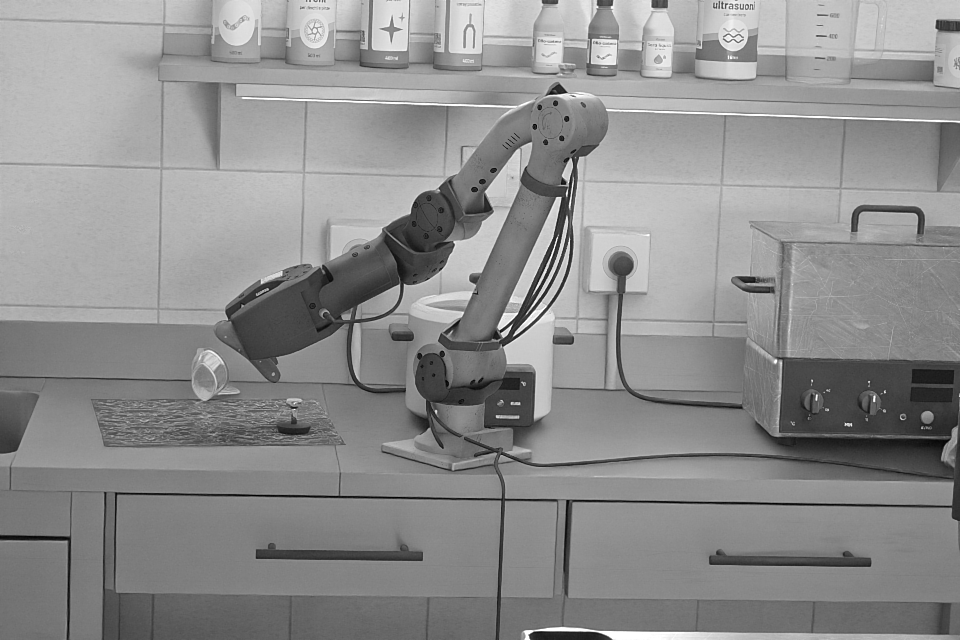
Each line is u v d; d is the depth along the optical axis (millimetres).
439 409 3007
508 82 3206
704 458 3080
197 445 3031
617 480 2957
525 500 2963
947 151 3487
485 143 2937
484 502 2957
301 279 2973
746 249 3521
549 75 3261
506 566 2973
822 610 3622
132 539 2921
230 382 3458
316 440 3089
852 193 3524
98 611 2939
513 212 2917
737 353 3533
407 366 3247
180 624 3527
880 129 3513
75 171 3406
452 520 2957
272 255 3453
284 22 3402
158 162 3416
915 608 3636
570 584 2985
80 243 3423
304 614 3543
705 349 3527
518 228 2915
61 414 3190
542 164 2871
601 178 3483
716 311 3532
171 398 3326
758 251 3250
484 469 2966
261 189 3437
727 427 3283
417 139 3447
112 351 3440
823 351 3148
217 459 2961
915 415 3172
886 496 2995
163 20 3385
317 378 3476
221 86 3214
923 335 3159
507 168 3458
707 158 3494
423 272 3029
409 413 3290
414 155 3451
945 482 3000
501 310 2970
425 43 3419
